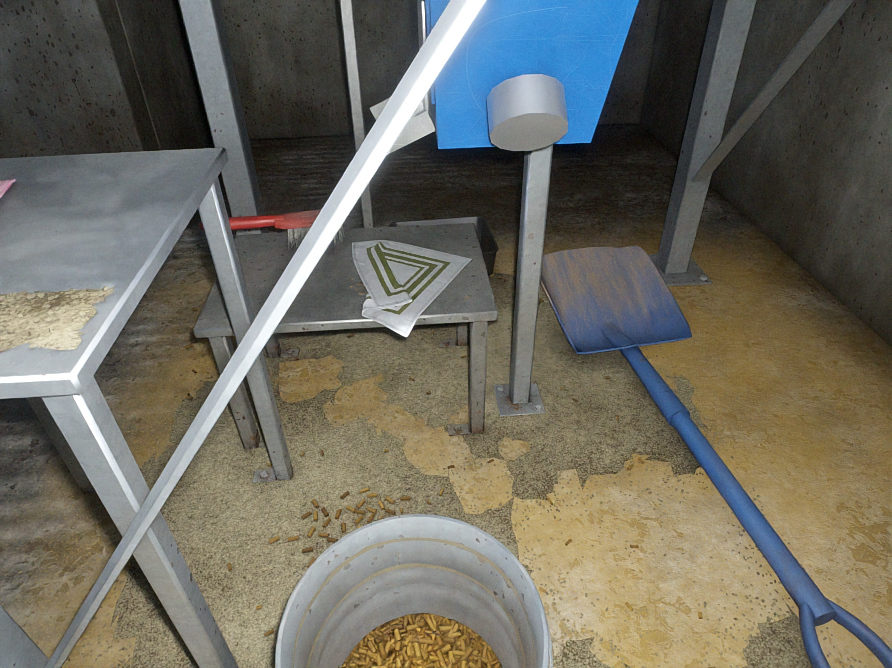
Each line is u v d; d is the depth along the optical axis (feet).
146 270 1.742
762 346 4.753
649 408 4.186
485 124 2.635
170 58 7.703
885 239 4.703
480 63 2.423
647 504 3.533
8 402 4.367
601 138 8.965
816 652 2.715
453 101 2.540
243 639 2.913
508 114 2.288
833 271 5.317
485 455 3.864
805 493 3.573
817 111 5.389
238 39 8.324
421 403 4.274
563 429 4.032
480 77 2.468
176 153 2.538
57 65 6.154
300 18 8.229
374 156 0.823
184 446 1.192
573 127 2.680
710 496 3.571
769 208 6.211
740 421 4.078
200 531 3.425
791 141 5.785
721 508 3.499
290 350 4.765
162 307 5.377
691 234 5.399
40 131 6.535
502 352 4.730
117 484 1.632
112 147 6.703
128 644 2.906
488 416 4.155
